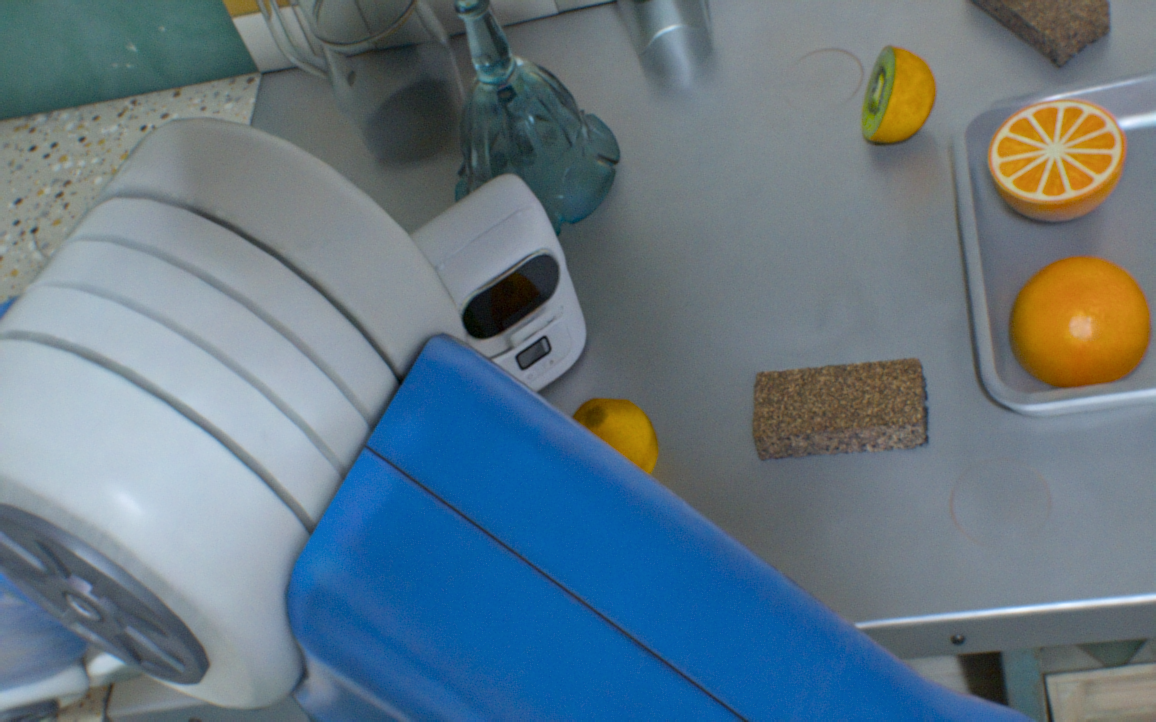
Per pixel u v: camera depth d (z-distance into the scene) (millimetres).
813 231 982
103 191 370
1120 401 839
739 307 963
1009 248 930
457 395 358
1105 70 993
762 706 357
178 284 337
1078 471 835
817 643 367
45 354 331
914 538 838
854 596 827
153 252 343
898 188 984
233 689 360
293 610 335
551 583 350
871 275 949
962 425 870
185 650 343
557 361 956
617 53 1132
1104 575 797
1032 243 927
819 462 882
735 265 984
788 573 846
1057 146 912
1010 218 943
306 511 340
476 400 359
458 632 339
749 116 1058
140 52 1233
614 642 350
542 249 896
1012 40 1030
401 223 1091
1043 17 1004
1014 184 905
